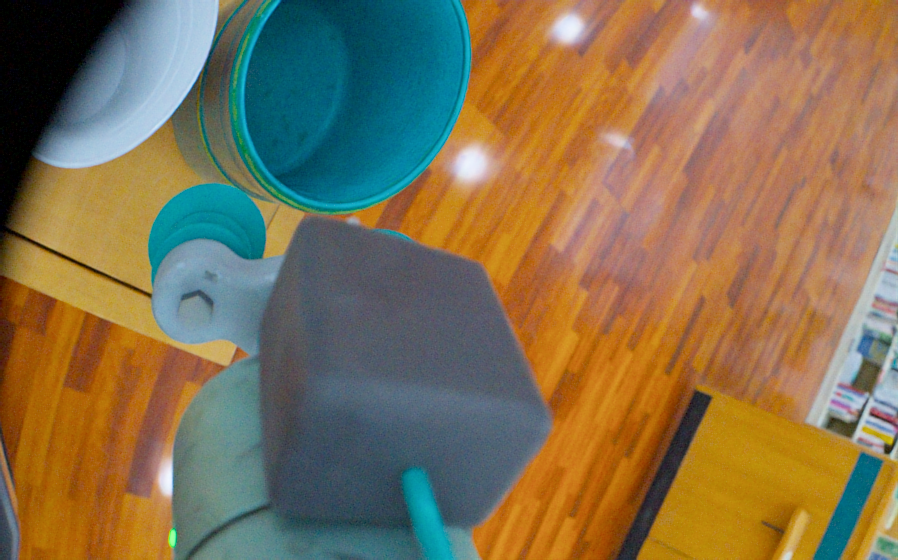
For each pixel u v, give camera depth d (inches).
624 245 75.18
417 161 9.00
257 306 4.41
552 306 68.52
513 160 54.47
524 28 47.43
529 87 51.64
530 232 60.75
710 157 83.08
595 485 91.75
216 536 2.55
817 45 95.85
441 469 2.80
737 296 108.11
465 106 46.80
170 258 3.74
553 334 70.64
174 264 3.69
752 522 99.00
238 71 5.53
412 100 9.34
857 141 130.56
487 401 2.76
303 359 2.24
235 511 2.62
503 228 57.37
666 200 78.66
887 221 177.22
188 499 2.74
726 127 83.19
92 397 27.79
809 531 95.75
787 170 105.55
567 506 87.31
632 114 65.63
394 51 9.17
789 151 103.24
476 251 55.69
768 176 100.27
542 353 70.30
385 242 3.06
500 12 44.33
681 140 75.68
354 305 2.54
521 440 2.93
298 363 2.27
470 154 49.86
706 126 78.97
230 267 4.08
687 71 70.14
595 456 88.73
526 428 2.90
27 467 23.68
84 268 7.11
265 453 2.53
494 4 43.33
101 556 30.85
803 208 118.27
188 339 4.19
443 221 50.78
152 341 31.15
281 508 2.46
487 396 2.77
